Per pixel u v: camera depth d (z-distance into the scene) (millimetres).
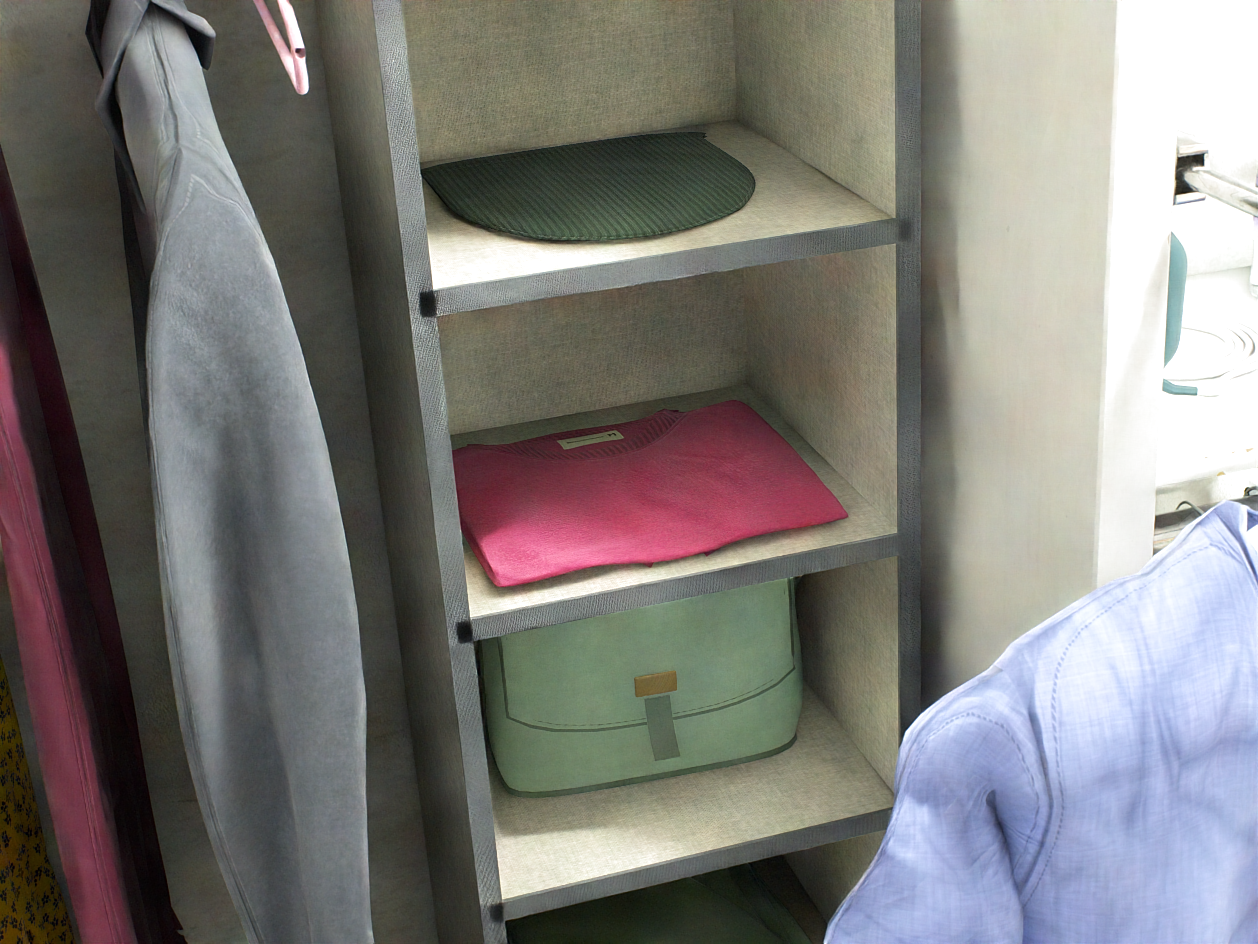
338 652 973
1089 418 1027
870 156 1149
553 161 1264
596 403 1430
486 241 1133
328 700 981
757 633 1300
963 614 1242
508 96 1320
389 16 977
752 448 1288
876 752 1327
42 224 1398
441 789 1357
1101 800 841
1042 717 828
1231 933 903
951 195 1147
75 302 1427
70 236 1407
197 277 902
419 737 1438
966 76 1098
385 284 1162
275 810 1049
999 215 1089
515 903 1216
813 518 1202
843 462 1288
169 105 908
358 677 983
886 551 1197
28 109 1364
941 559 1262
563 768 1310
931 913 860
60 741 1017
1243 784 865
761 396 1445
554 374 1412
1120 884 867
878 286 1173
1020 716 828
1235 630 834
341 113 1224
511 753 1304
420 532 1203
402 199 1016
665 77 1348
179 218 889
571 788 1320
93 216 1407
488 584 1176
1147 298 994
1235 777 861
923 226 1195
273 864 1063
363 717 992
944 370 1202
